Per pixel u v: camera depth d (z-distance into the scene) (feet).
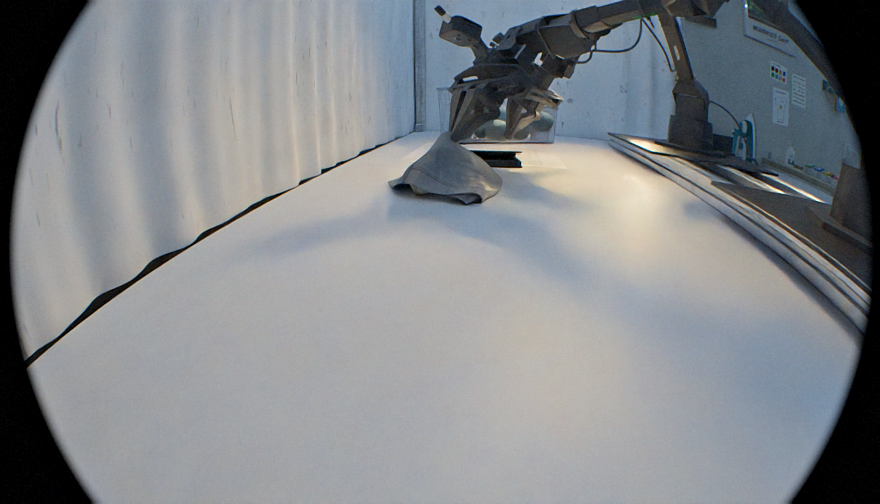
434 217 1.374
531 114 2.050
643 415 0.493
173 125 1.004
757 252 1.063
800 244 0.884
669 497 0.346
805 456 0.311
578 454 0.444
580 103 4.053
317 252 1.089
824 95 4.108
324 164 2.308
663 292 0.844
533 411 0.530
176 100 1.001
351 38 2.357
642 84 3.808
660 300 0.809
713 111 4.953
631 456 0.425
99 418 0.407
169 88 0.944
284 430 0.482
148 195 0.983
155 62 0.860
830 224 0.833
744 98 4.710
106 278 0.810
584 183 1.917
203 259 1.040
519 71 1.491
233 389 0.549
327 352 0.664
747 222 1.262
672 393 0.526
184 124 1.090
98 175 0.735
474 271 0.973
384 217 1.379
